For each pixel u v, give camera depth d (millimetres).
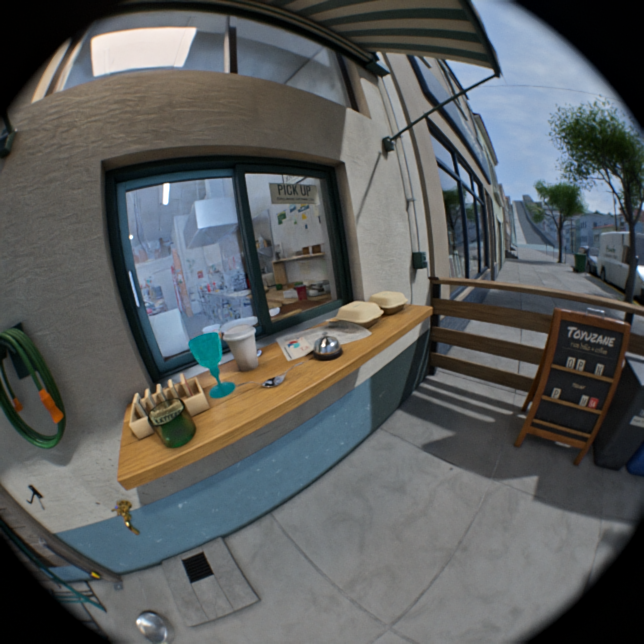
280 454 894
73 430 335
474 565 386
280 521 855
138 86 240
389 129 1031
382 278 1157
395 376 1452
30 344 226
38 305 254
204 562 547
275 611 360
